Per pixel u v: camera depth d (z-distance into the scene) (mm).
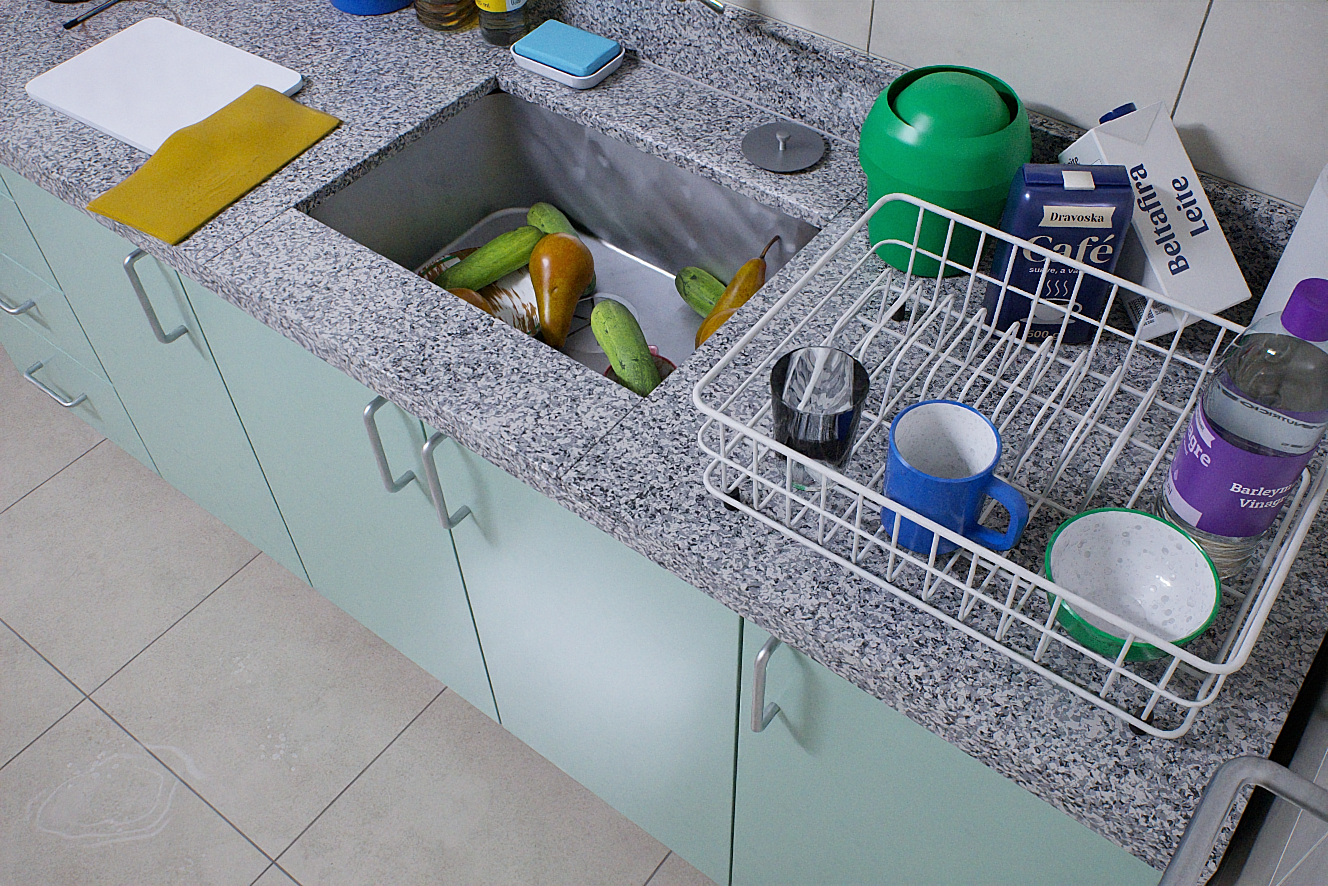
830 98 1300
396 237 1424
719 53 1358
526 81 1417
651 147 1338
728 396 1070
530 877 1693
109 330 1682
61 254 1603
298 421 1439
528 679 1506
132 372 1741
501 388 1081
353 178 1318
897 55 1240
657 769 1421
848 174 1286
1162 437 1029
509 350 1113
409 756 1820
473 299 1312
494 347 1116
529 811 1759
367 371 1118
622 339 1189
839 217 1237
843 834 1208
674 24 1373
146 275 1450
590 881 1688
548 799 1771
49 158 1329
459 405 1067
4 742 1846
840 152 1313
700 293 1380
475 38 1484
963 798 1011
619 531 1003
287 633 1970
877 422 1014
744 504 987
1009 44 1153
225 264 1202
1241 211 1089
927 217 1105
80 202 1311
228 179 1288
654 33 1401
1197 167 1113
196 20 1524
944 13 1176
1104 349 1102
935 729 886
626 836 1731
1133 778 822
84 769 1814
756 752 1215
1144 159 1043
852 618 912
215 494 1875
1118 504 981
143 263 1431
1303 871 603
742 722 1191
